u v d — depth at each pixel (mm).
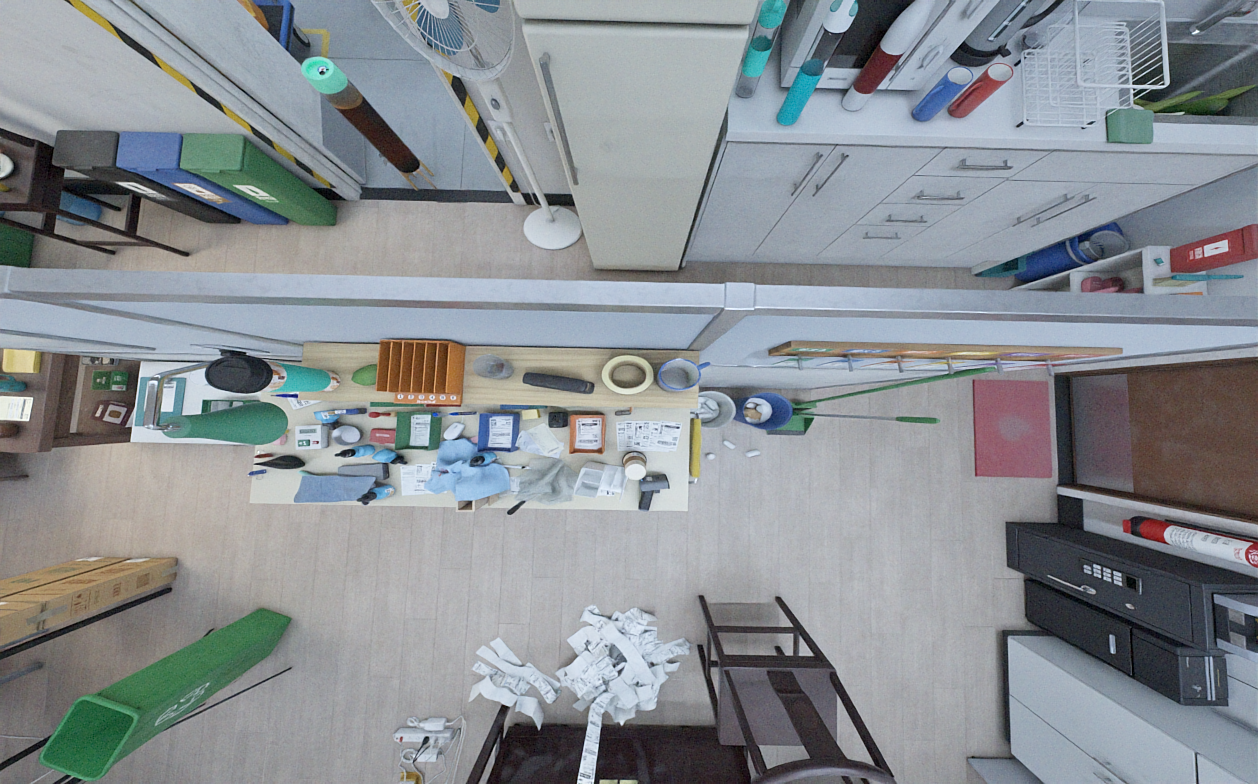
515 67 999
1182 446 1290
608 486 840
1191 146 830
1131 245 1398
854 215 1191
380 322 425
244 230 1659
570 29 588
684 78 669
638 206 1101
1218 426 1212
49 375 1192
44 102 1152
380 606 1552
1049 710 1352
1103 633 1304
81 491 1574
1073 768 1273
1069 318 341
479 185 1682
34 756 1500
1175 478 1304
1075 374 1595
